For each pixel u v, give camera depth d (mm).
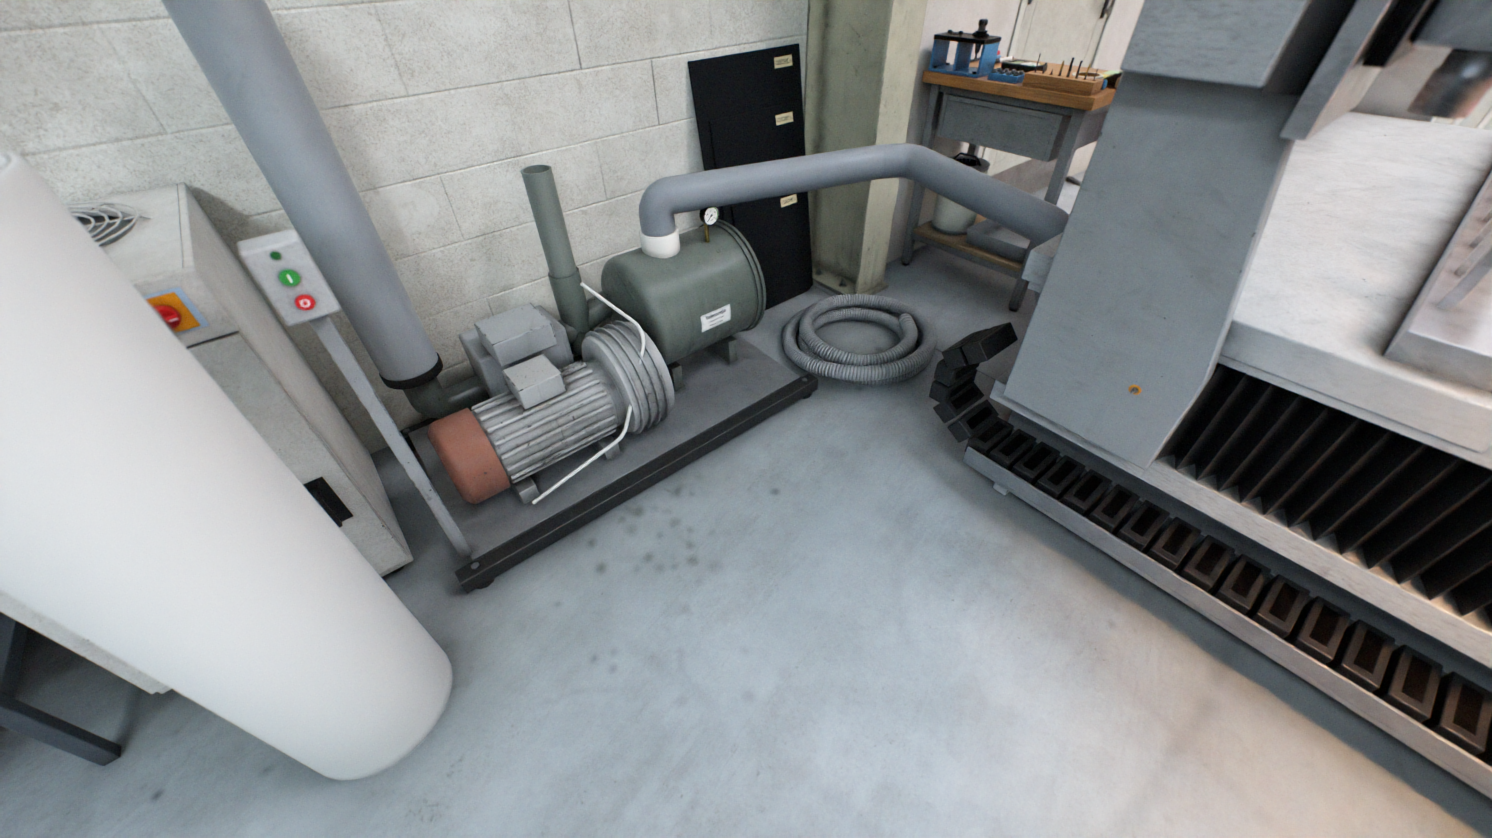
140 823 1084
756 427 1907
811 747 1157
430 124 1498
